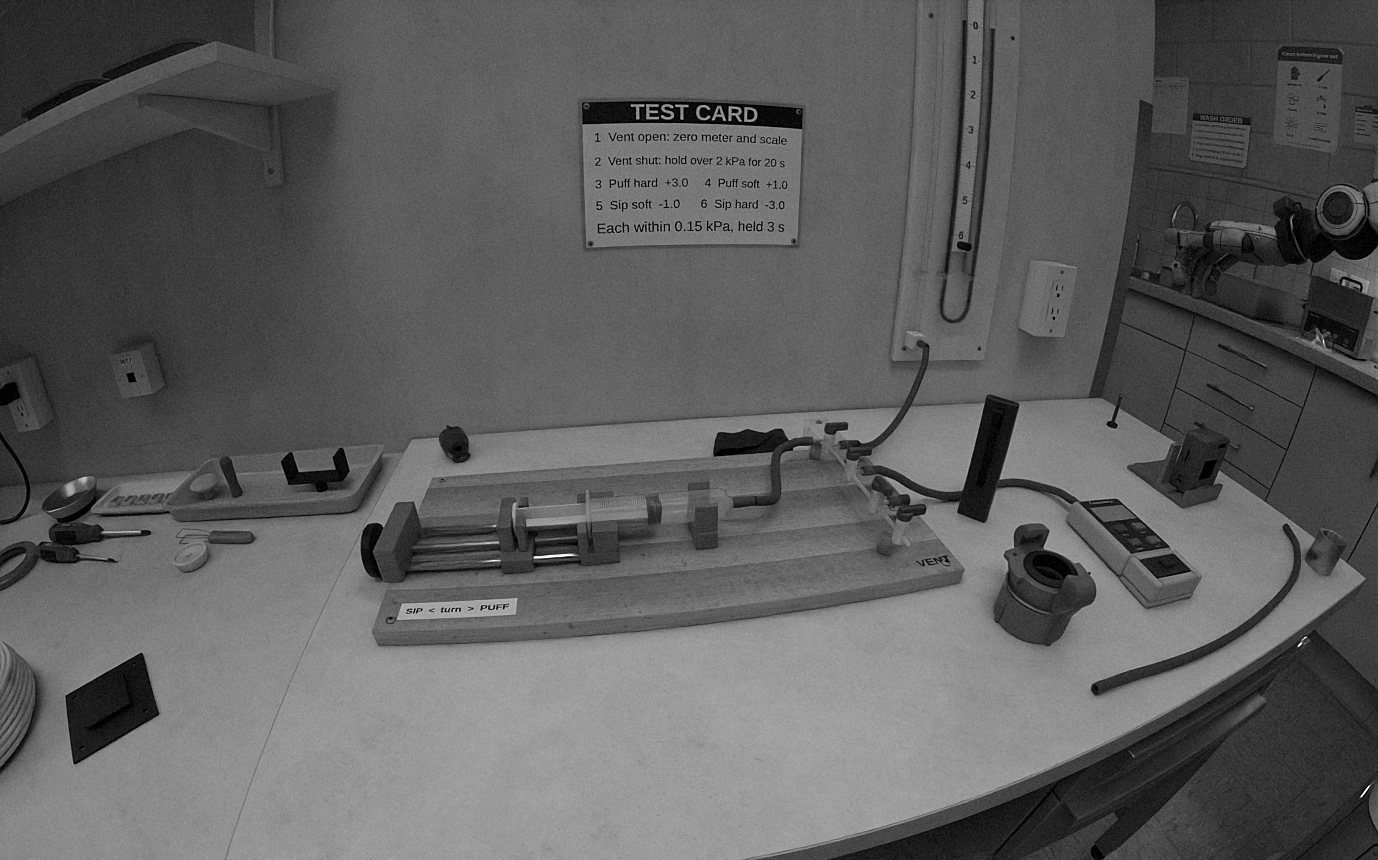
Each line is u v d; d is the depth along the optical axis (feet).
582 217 2.139
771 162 2.132
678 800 1.003
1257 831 2.267
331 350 2.188
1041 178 2.315
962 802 0.951
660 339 2.434
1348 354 3.204
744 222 2.236
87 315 1.803
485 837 0.903
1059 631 1.305
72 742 0.877
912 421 2.625
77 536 1.621
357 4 1.554
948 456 2.304
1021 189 2.332
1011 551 1.423
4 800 0.639
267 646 1.356
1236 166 4.834
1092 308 2.709
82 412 1.997
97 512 1.811
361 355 2.227
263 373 2.163
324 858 0.799
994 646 1.338
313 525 1.918
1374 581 2.659
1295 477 3.609
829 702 1.220
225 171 1.729
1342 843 0.882
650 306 2.359
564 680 1.281
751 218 2.233
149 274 1.823
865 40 1.934
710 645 1.393
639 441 2.420
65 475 2.111
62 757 0.832
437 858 0.848
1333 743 2.598
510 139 1.943
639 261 2.261
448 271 2.141
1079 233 2.481
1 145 0.787
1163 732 1.260
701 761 1.088
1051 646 1.314
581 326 2.350
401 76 1.738
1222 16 4.144
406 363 2.284
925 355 2.421
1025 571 1.342
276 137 1.701
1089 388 2.967
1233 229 1.648
